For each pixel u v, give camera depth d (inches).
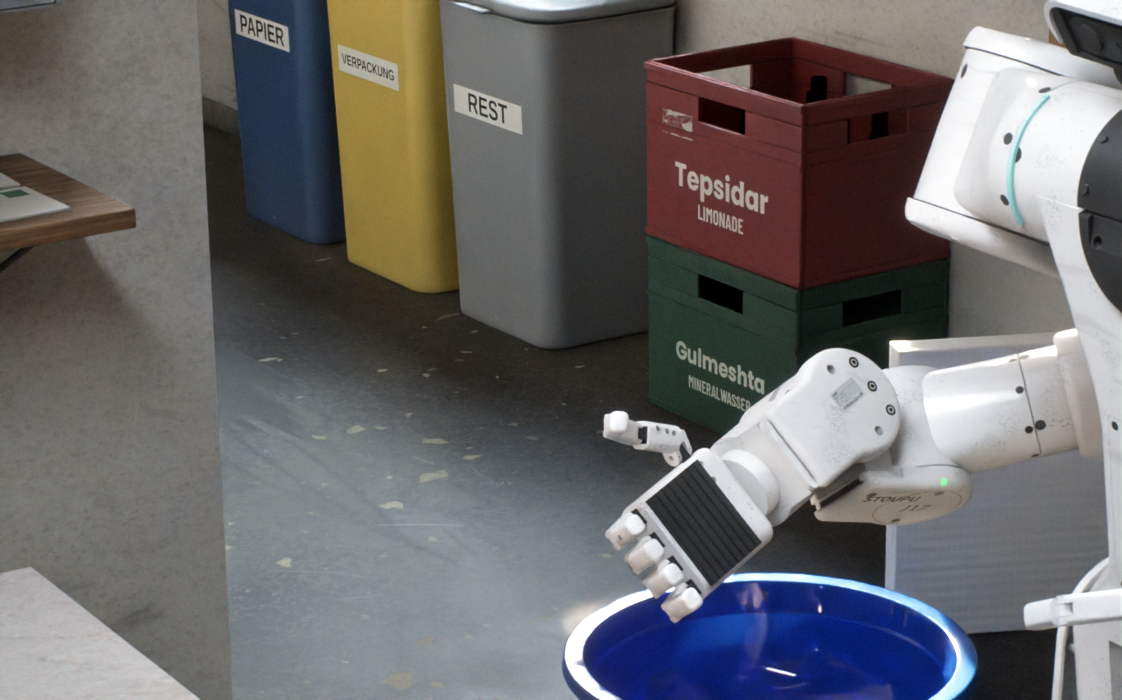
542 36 200.65
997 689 153.53
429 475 184.96
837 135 179.97
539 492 181.82
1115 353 71.26
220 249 234.14
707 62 192.74
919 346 155.43
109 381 139.32
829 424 81.78
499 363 205.83
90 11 134.13
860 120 191.84
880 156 182.14
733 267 186.59
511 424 193.75
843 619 151.24
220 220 242.28
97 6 134.26
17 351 136.35
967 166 75.65
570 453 188.33
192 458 142.78
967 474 84.72
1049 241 72.22
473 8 204.12
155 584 143.40
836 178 180.76
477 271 213.54
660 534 79.82
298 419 195.37
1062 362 83.85
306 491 182.64
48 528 139.49
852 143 180.97
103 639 90.99
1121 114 70.45
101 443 139.90
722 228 186.78
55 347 137.35
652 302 194.92
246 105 239.18
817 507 84.79
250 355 208.43
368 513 178.91
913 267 186.04
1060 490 158.28
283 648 160.00
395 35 216.38
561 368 204.56
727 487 81.38
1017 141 72.45
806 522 176.34
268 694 154.41
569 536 174.82
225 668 146.77
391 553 172.73
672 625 151.24
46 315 136.70
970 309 187.44
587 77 202.96
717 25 204.66
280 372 204.73
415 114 216.97
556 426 193.24
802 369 82.57
